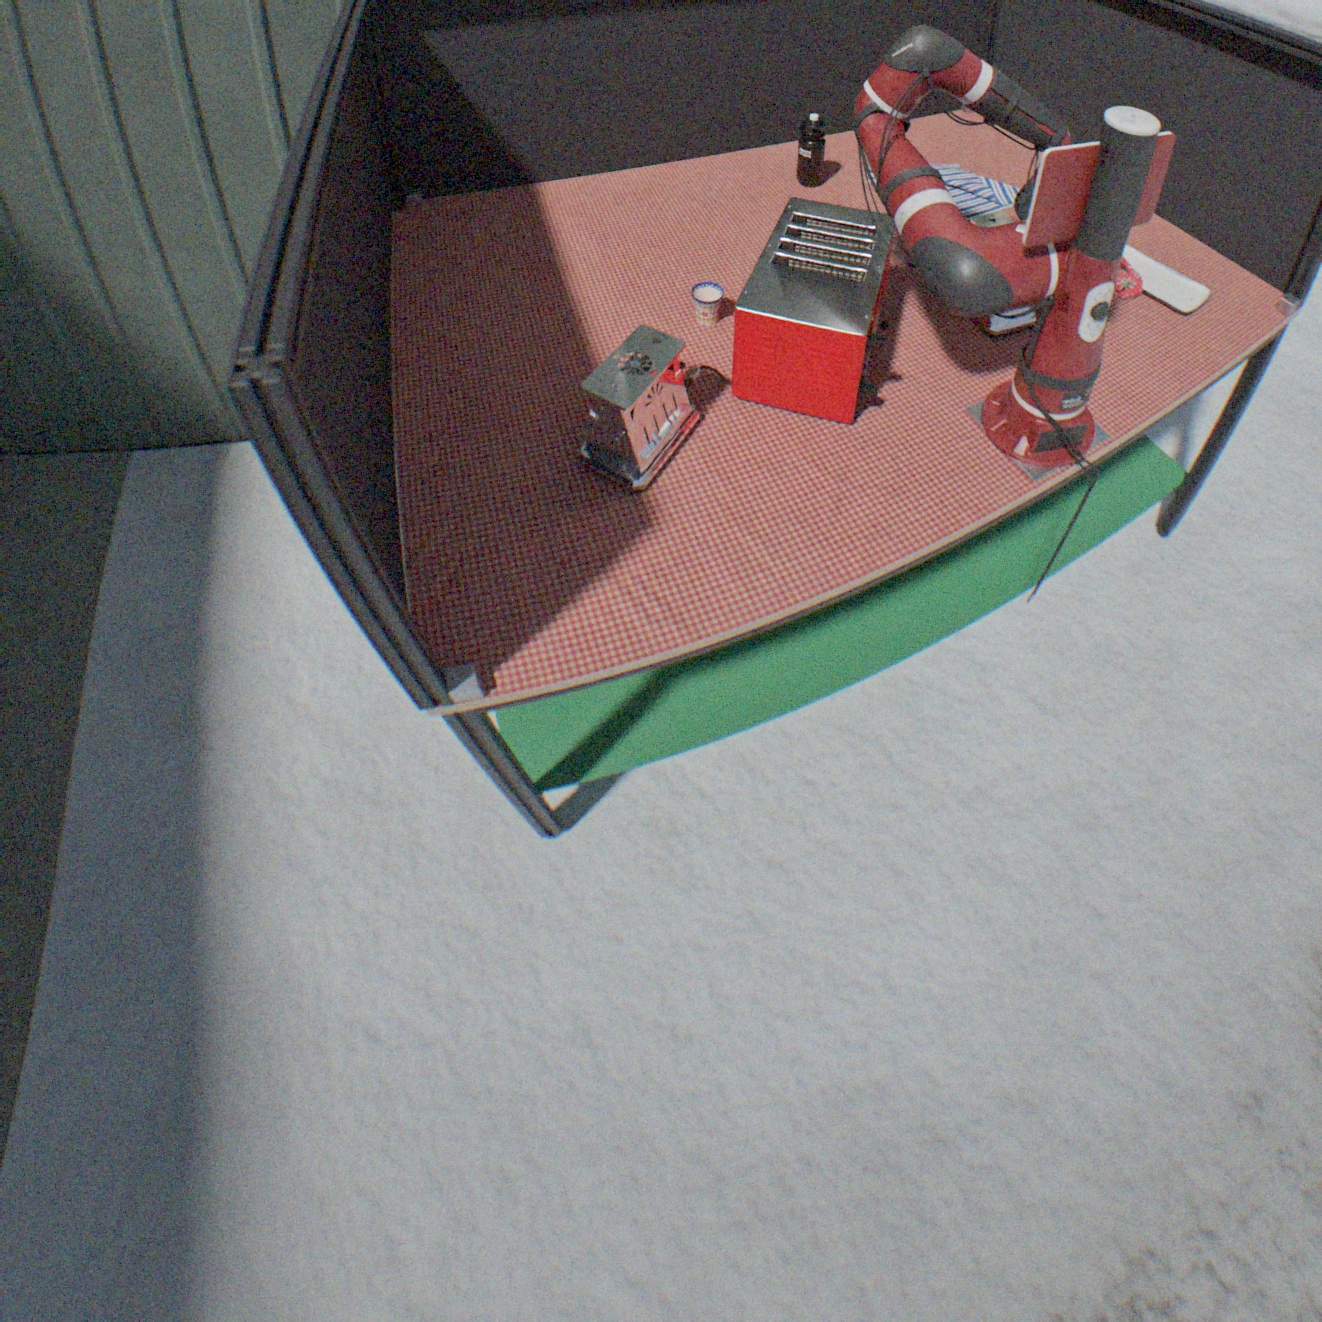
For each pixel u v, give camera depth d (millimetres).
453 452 1020
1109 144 926
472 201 1752
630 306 1424
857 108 1345
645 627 772
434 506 914
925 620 1311
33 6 1251
